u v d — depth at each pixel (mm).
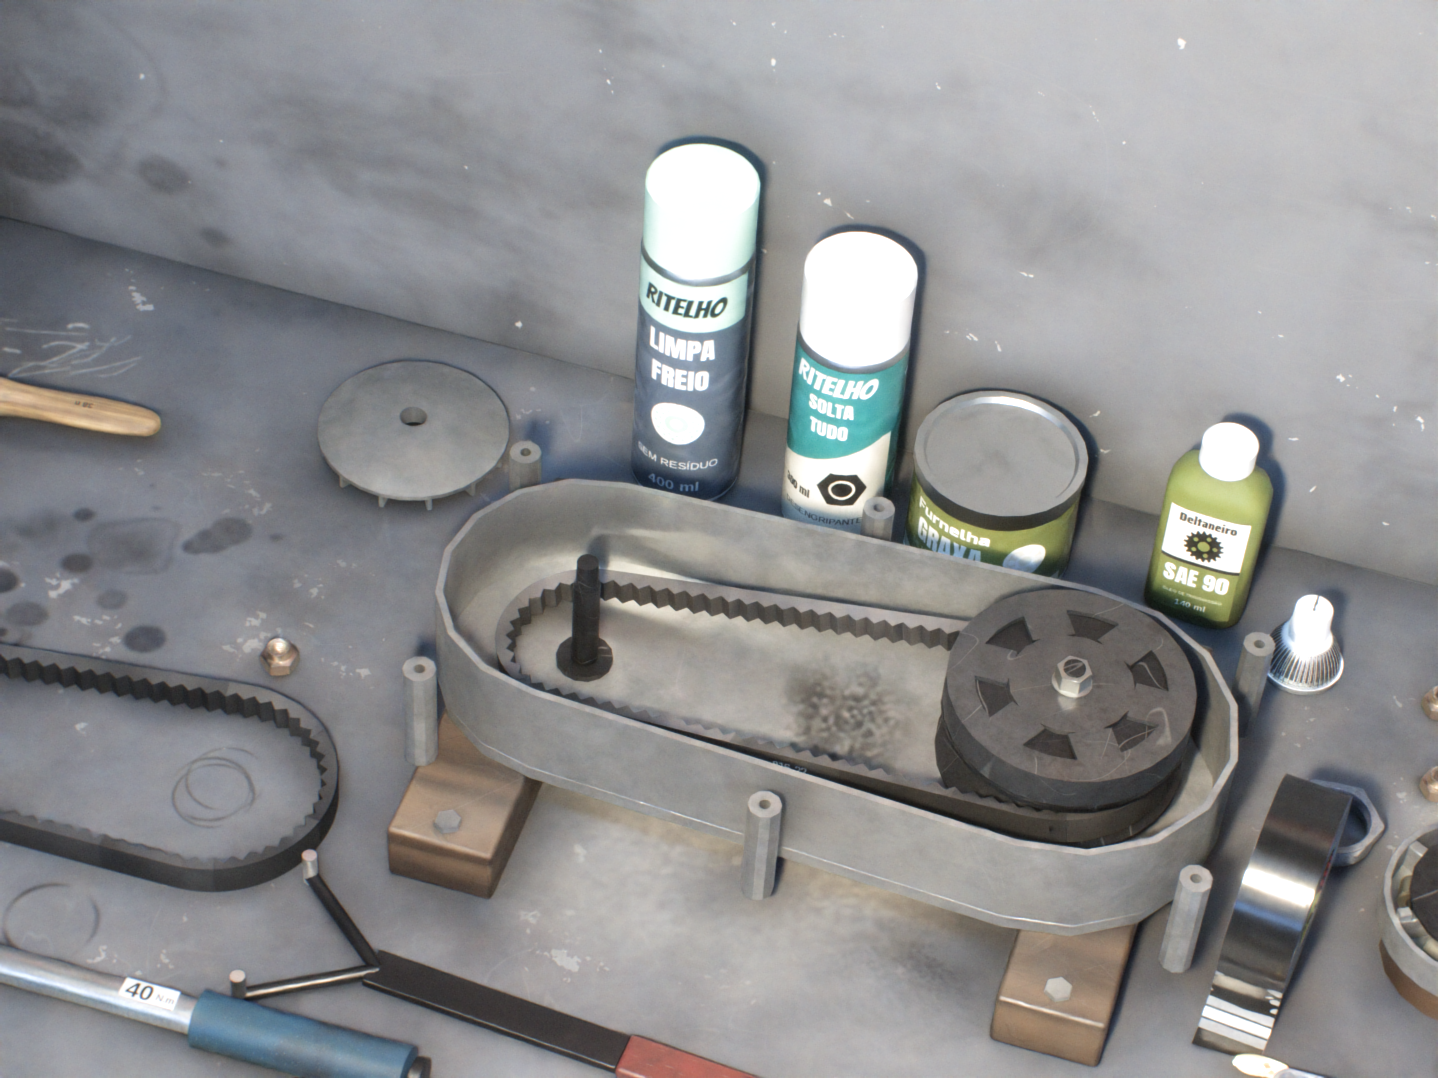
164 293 2169
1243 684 1917
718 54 1947
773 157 1992
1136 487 2105
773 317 2084
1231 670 2037
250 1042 1777
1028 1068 1839
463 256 2118
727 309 1968
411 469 2062
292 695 1964
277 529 2046
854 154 1974
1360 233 1916
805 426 2009
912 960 1879
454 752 1896
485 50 1992
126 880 1869
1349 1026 1875
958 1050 1843
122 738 1933
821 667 1946
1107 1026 1816
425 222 2106
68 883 1865
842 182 1991
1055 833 1829
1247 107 1874
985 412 2046
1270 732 2008
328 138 2076
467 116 2033
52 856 1876
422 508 2067
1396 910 1889
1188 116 1889
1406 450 2024
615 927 1877
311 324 2162
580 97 1998
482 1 1966
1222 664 2040
